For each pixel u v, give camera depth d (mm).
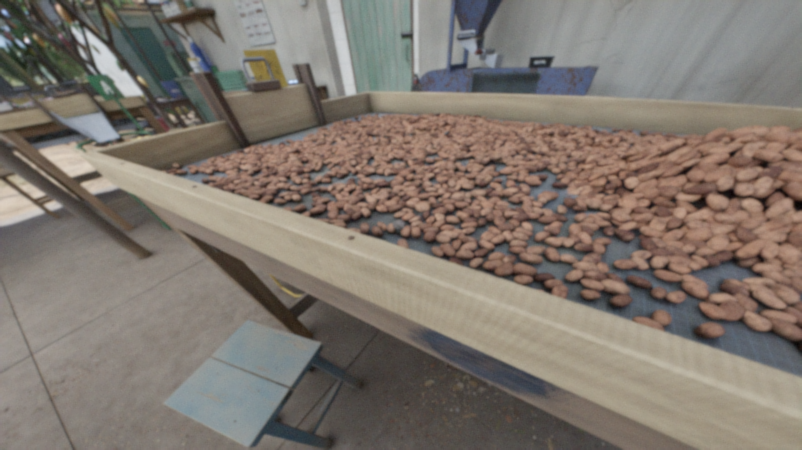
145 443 822
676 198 252
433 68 1752
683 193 248
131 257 1660
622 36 1216
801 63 1008
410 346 1058
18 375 1030
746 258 208
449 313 145
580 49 1326
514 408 859
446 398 895
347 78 3180
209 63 2812
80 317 1268
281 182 402
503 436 800
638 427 158
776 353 152
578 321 104
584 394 135
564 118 619
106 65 6897
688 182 252
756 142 235
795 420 77
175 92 4057
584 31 1269
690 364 88
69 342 1150
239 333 604
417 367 987
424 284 135
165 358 1064
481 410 860
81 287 1450
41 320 1265
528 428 813
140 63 6191
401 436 812
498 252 225
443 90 1488
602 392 124
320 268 201
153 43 6216
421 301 152
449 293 128
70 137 1547
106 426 866
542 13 1295
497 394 897
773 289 182
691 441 116
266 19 2068
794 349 153
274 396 488
